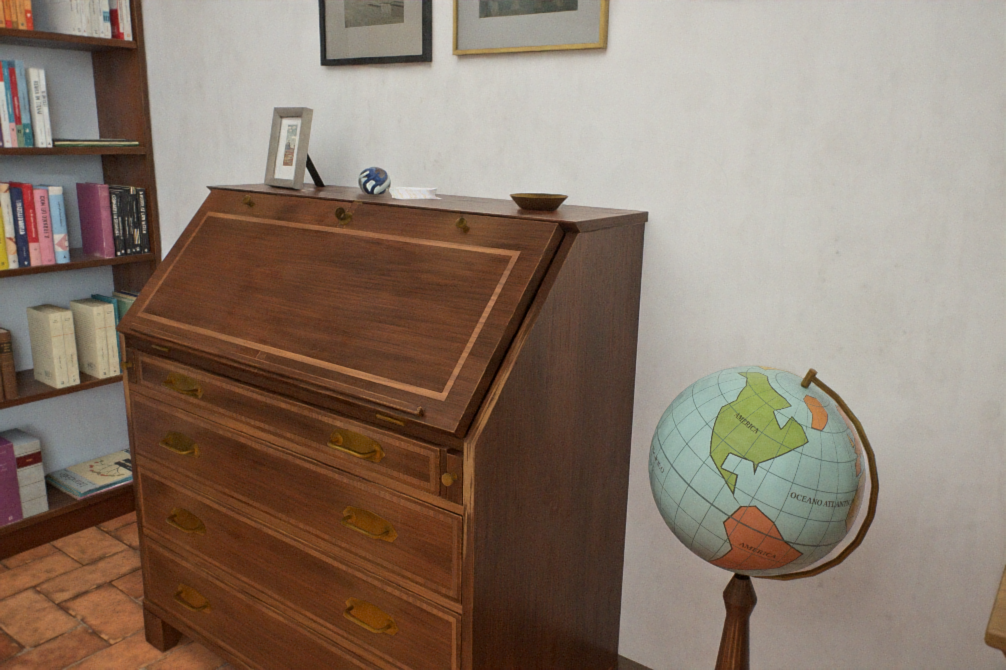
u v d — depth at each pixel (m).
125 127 2.475
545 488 1.374
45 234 2.251
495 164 1.692
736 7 1.339
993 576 1.260
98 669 1.846
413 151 1.823
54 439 2.618
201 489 1.681
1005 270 1.177
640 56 1.456
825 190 1.307
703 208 1.436
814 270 1.340
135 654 1.901
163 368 1.678
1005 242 1.170
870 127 1.250
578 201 1.588
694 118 1.416
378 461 1.322
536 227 1.333
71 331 2.347
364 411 1.342
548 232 1.315
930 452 1.283
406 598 1.345
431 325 1.319
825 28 1.263
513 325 1.262
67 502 2.432
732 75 1.363
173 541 1.789
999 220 1.170
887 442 1.319
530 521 1.352
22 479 2.308
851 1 1.234
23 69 2.140
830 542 1.075
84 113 2.528
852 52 1.246
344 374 1.350
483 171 1.715
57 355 2.327
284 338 1.467
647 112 1.467
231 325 1.557
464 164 1.742
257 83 2.104
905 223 1.245
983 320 1.205
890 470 1.325
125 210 2.418
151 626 1.918
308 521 1.470
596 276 1.396
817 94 1.287
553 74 1.570
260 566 1.593
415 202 1.577
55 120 2.464
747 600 1.207
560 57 1.554
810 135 1.305
